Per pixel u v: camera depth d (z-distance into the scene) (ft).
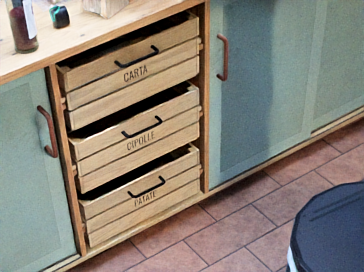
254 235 8.425
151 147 7.598
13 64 6.064
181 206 8.443
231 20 7.175
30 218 7.365
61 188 7.360
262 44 7.618
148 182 7.893
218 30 7.161
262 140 8.576
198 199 8.535
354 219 7.311
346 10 8.159
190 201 8.488
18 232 7.388
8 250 7.459
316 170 9.105
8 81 6.048
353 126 9.637
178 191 8.263
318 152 9.337
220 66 7.470
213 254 8.274
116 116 8.301
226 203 8.829
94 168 7.322
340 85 8.918
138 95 7.070
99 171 7.386
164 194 8.159
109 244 8.128
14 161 6.821
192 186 8.349
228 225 8.571
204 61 7.284
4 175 6.854
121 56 6.674
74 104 6.701
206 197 8.874
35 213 7.362
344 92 9.049
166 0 6.591
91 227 7.814
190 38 7.048
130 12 6.496
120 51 6.633
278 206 8.721
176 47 6.976
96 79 6.707
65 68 6.490
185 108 7.535
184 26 6.877
